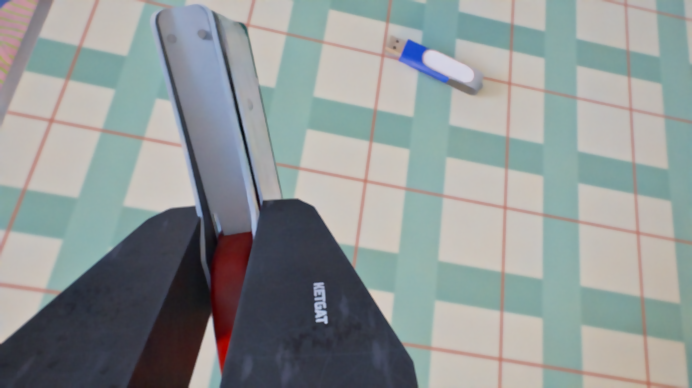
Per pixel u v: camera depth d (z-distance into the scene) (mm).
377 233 289
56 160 270
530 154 324
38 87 281
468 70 325
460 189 307
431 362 271
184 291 107
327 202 289
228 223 129
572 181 323
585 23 367
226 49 124
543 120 334
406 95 322
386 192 298
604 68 357
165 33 113
